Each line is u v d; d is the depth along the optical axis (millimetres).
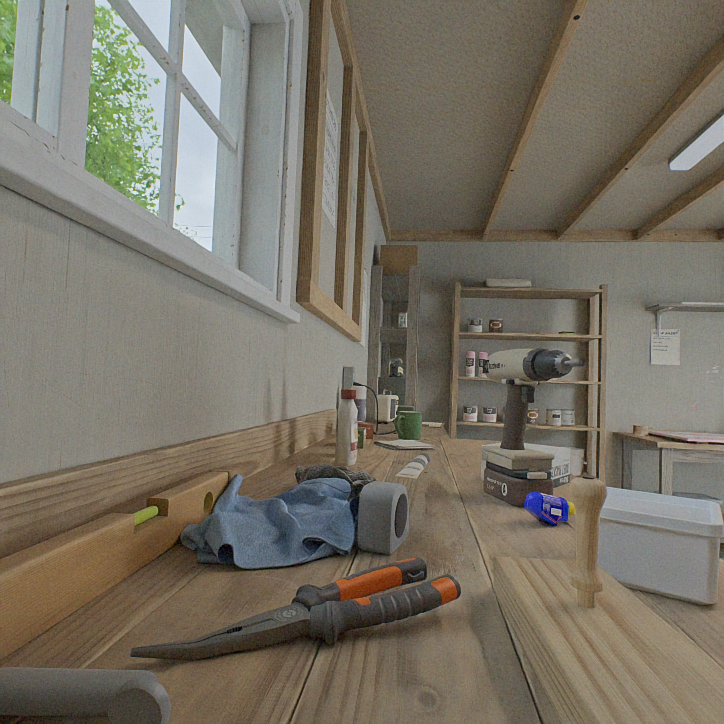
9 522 373
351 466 1058
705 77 1828
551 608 327
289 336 1221
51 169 389
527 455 752
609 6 1617
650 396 3720
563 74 1970
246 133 1103
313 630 326
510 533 604
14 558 319
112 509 498
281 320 1135
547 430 3801
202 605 379
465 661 315
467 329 3915
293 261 1234
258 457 945
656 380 3721
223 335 818
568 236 3817
